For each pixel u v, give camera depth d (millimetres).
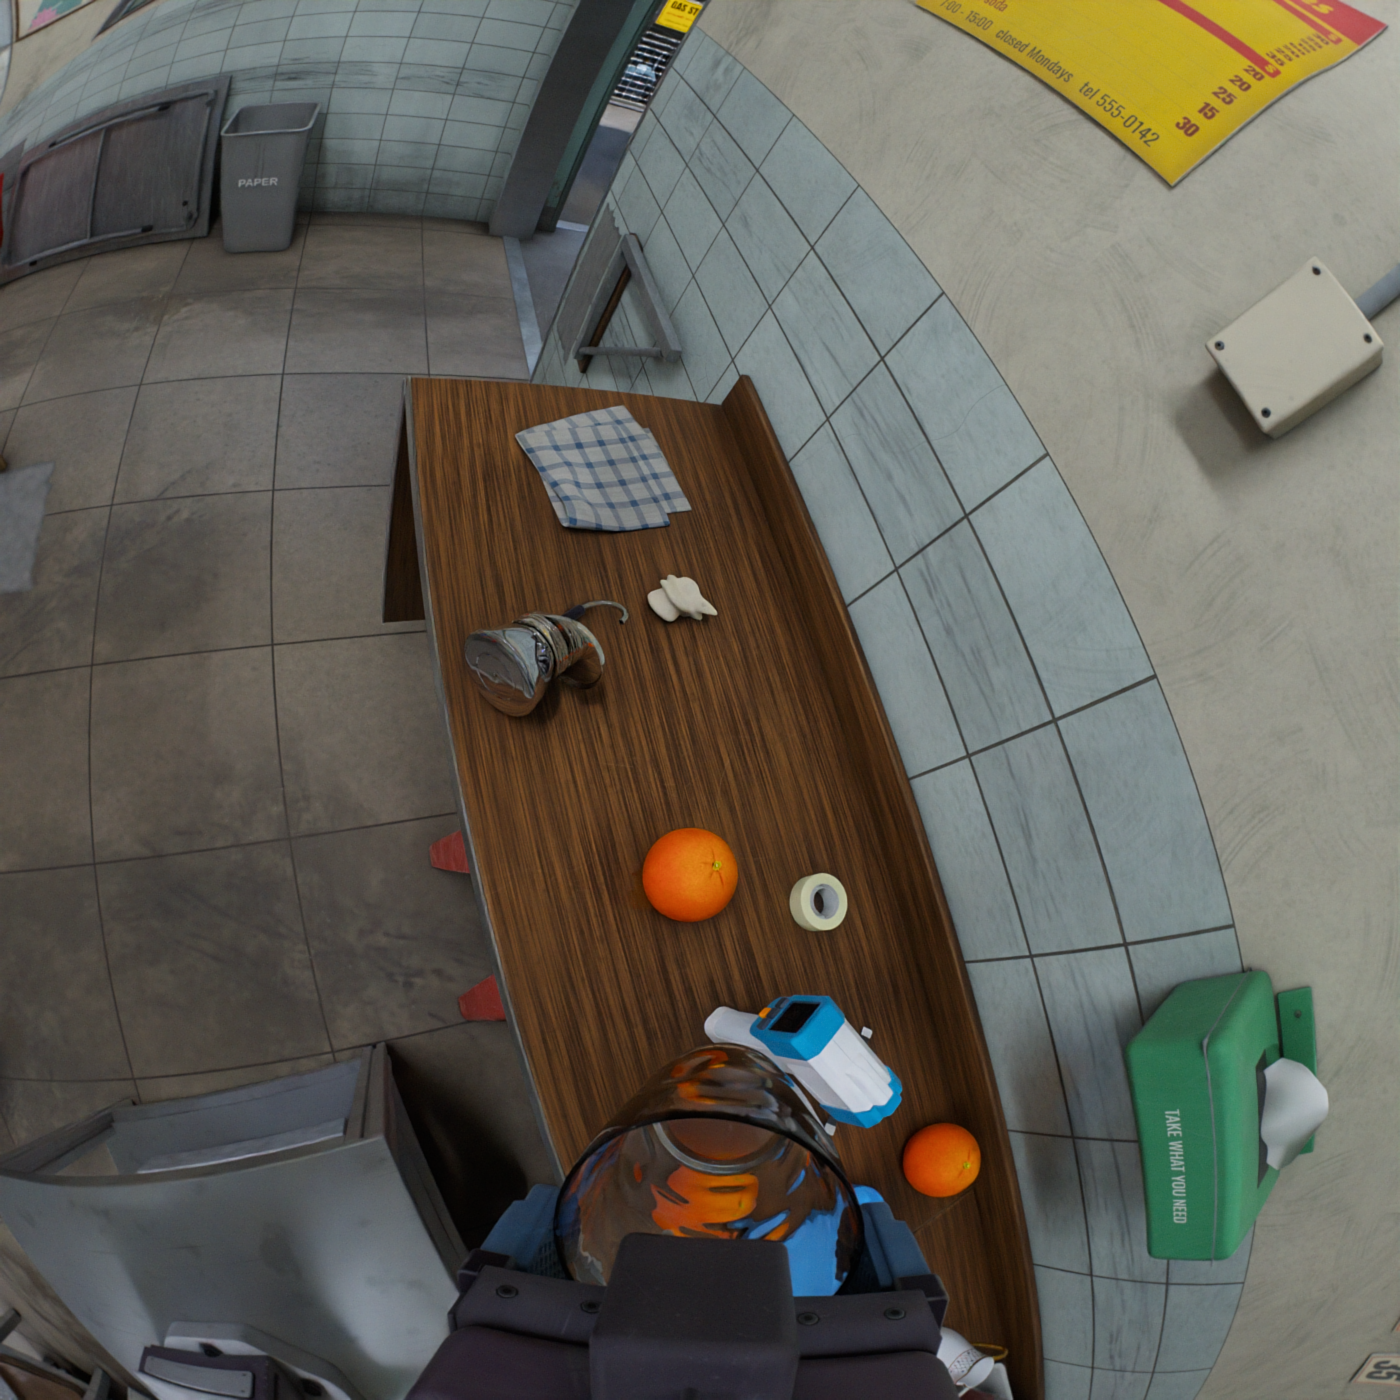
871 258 580
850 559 683
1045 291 429
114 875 866
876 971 610
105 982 788
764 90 653
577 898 513
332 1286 364
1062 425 447
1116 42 261
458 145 1580
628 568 657
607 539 659
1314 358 238
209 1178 361
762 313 747
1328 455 270
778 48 607
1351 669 279
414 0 987
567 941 496
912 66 456
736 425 803
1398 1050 211
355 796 1135
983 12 351
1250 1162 251
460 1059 1040
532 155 1639
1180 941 397
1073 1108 474
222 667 1092
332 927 1030
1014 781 533
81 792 879
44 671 898
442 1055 1029
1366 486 249
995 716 545
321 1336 329
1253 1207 242
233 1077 844
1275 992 322
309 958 991
